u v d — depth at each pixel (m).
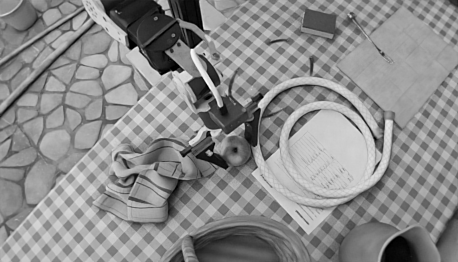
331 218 0.570
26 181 1.364
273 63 0.673
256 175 0.599
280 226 0.467
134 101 1.472
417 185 0.582
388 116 0.604
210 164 0.607
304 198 0.567
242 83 0.660
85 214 0.583
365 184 0.554
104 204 0.571
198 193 0.592
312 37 0.692
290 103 0.643
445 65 0.661
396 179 0.588
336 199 0.564
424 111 0.631
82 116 1.462
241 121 0.423
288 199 0.583
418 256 0.411
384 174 0.592
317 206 0.564
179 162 0.607
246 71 0.668
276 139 0.620
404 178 0.588
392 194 0.579
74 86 1.511
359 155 0.605
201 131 0.499
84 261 0.555
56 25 1.611
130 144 0.625
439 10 0.716
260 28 0.702
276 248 0.531
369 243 0.429
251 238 0.552
